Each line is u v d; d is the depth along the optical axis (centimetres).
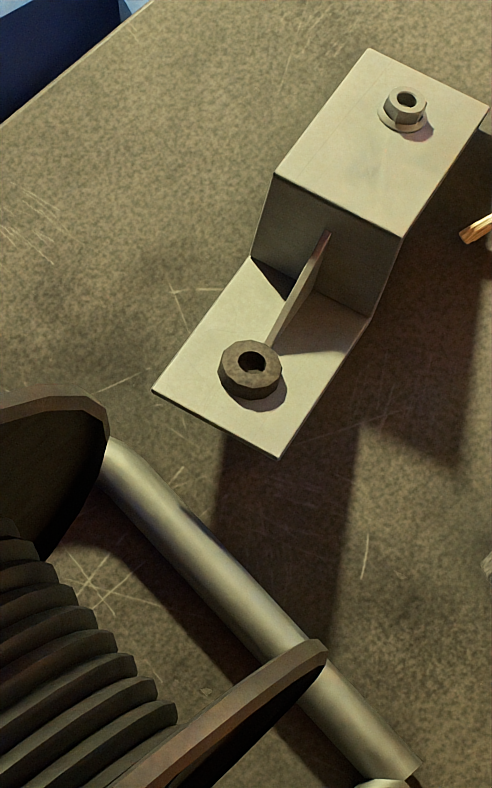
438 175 60.9
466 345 62.4
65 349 64.2
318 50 65.3
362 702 59.1
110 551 62.5
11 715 39.1
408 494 61.6
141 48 66.2
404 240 63.4
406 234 59.2
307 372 60.9
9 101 155.7
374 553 61.3
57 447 48.4
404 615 60.8
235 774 60.4
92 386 63.8
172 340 63.8
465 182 63.5
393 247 59.5
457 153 61.6
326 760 60.1
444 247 63.2
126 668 44.1
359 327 62.4
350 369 62.7
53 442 47.7
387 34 65.0
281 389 60.3
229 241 64.2
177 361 60.5
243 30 65.8
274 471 62.3
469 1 64.9
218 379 60.3
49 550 55.6
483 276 62.8
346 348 61.7
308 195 59.9
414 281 63.1
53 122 66.0
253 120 65.0
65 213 65.2
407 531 61.3
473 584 60.7
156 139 65.4
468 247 63.1
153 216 64.8
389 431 62.1
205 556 60.3
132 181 65.1
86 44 153.4
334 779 60.0
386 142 61.5
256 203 64.4
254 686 38.0
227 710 37.0
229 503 62.3
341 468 62.1
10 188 65.7
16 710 39.3
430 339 62.6
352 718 58.6
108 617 62.0
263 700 38.3
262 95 65.2
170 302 64.0
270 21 65.7
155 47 66.1
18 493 49.8
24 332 64.5
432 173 60.9
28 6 144.1
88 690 41.5
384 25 65.1
